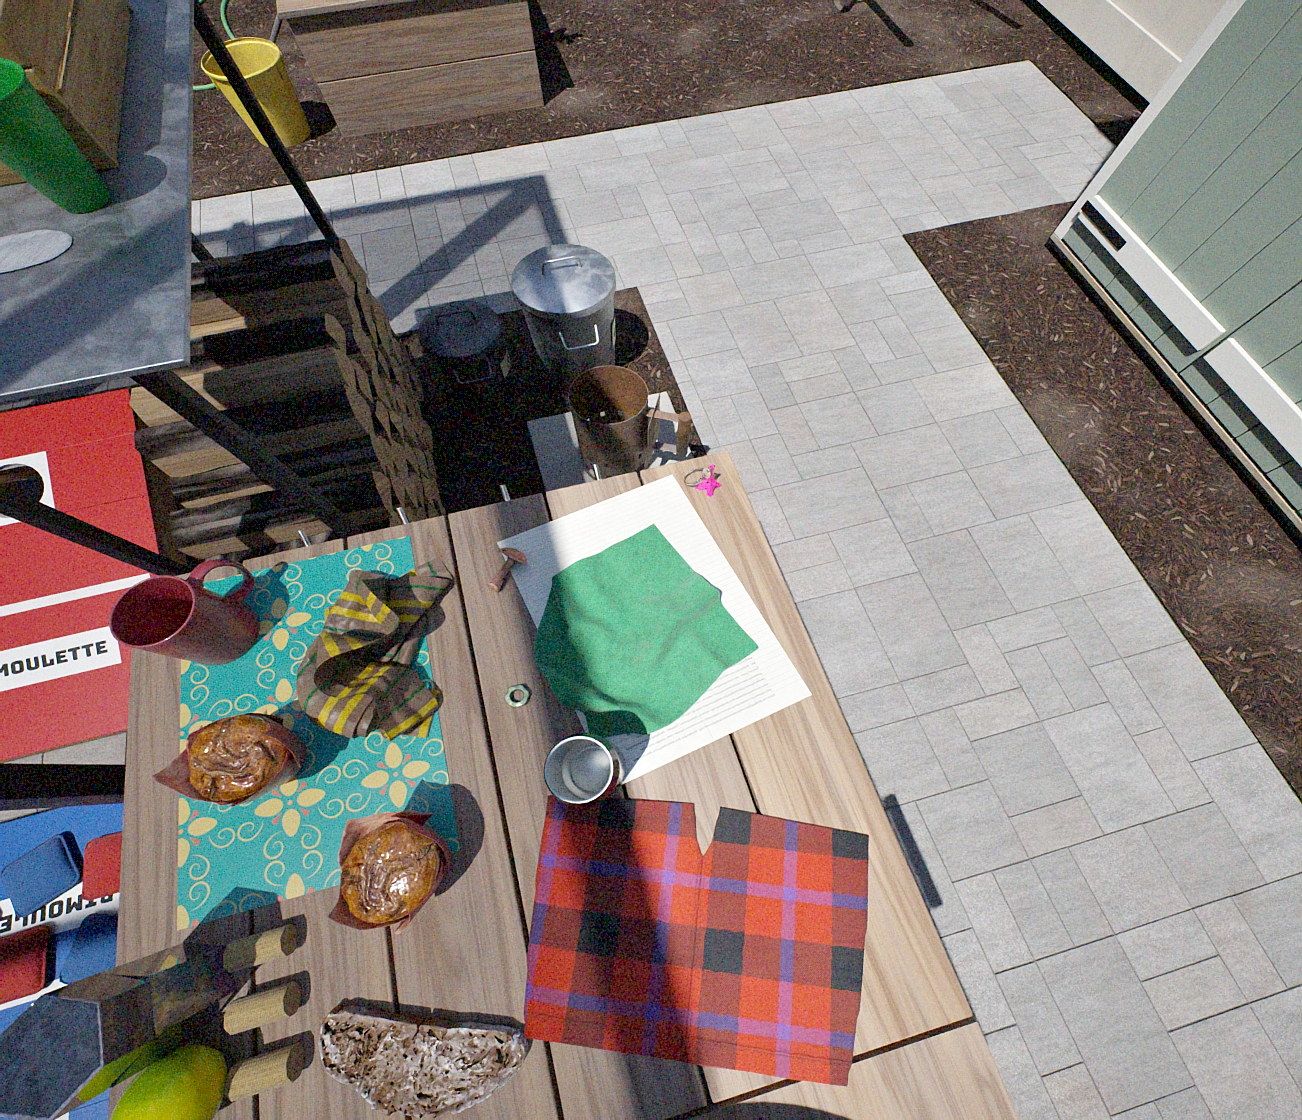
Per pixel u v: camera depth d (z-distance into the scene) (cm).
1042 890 122.1
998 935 118.9
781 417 171.2
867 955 51.0
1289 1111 107.5
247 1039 48.9
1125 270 171.9
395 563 66.2
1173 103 149.9
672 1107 46.9
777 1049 48.2
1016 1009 113.9
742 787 56.6
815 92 234.8
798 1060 47.9
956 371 177.6
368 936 51.8
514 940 51.6
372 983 50.4
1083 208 178.4
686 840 54.5
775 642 62.3
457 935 51.8
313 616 63.8
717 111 230.3
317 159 219.7
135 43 68.9
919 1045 48.4
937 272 193.7
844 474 163.2
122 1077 41.3
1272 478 152.2
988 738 134.4
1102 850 125.0
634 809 55.6
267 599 64.6
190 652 56.4
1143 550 152.6
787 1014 49.1
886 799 129.3
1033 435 168.0
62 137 52.1
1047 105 230.9
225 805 56.1
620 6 261.8
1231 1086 109.0
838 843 54.3
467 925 52.1
